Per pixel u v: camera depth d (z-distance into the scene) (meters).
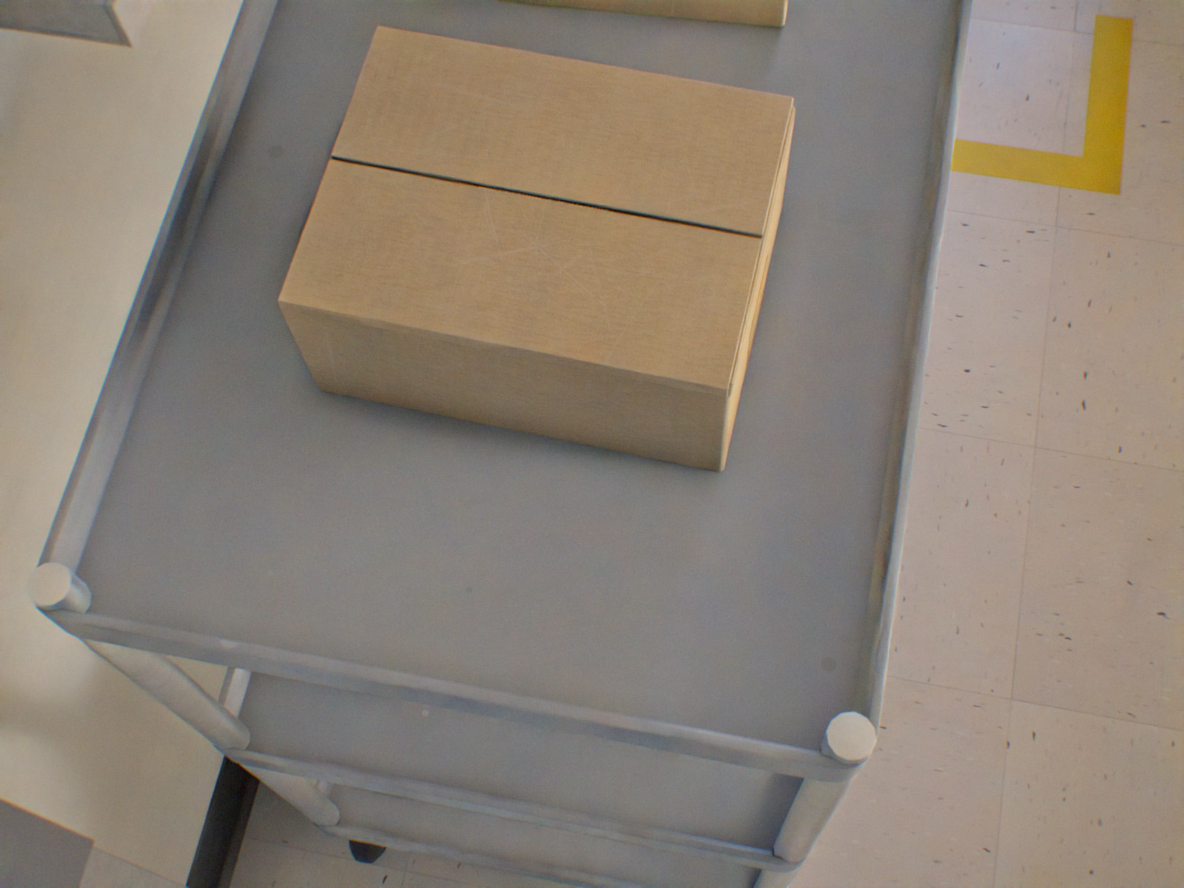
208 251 0.908
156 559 0.831
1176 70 1.957
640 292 0.764
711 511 0.830
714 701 0.788
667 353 0.750
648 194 0.787
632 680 0.794
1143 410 1.767
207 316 0.891
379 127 0.810
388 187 0.795
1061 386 1.784
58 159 0.998
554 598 0.813
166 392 0.871
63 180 1.010
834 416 0.850
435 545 0.828
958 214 1.883
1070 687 1.640
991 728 1.625
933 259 0.863
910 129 0.925
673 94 0.812
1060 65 1.967
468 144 0.804
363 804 1.467
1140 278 1.837
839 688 0.788
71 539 0.831
